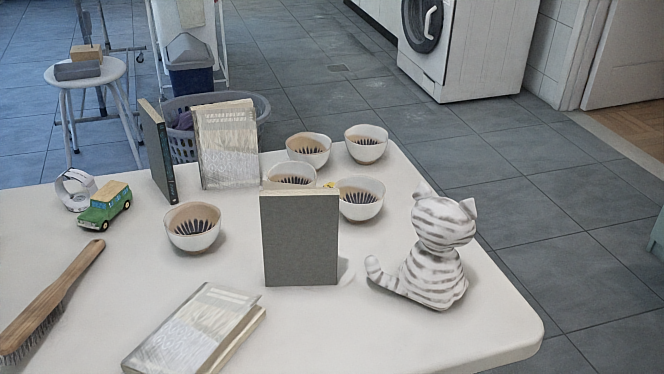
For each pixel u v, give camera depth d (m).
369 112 2.963
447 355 0.710
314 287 0.810
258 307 0.755
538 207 2.252
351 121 2.871
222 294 0.760
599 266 1.957
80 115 2.645
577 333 1.697
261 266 0.846
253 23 4.224
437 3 2.797
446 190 2.346
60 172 2.417
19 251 0.867
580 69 2.876
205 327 0.704
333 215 0.741
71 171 0.933
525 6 2.846
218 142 0.965
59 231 0.910
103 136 2.695
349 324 0.751
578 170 2.498
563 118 2.939
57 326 0.741
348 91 3.189
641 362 1.609
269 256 0.776
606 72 2.901
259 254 0.869
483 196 2.312
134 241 0.891
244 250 0.877
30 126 2.770
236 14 4.411
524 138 2.745
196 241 0.826
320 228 0.752
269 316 0.761
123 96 2.439
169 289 0.802
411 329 0.746
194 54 2.514
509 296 0.801
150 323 0.747
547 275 1.913
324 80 3.318
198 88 2.612
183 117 2.405
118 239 0.895
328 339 0.729
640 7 2.757
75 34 3.947
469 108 3.024
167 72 2.899
